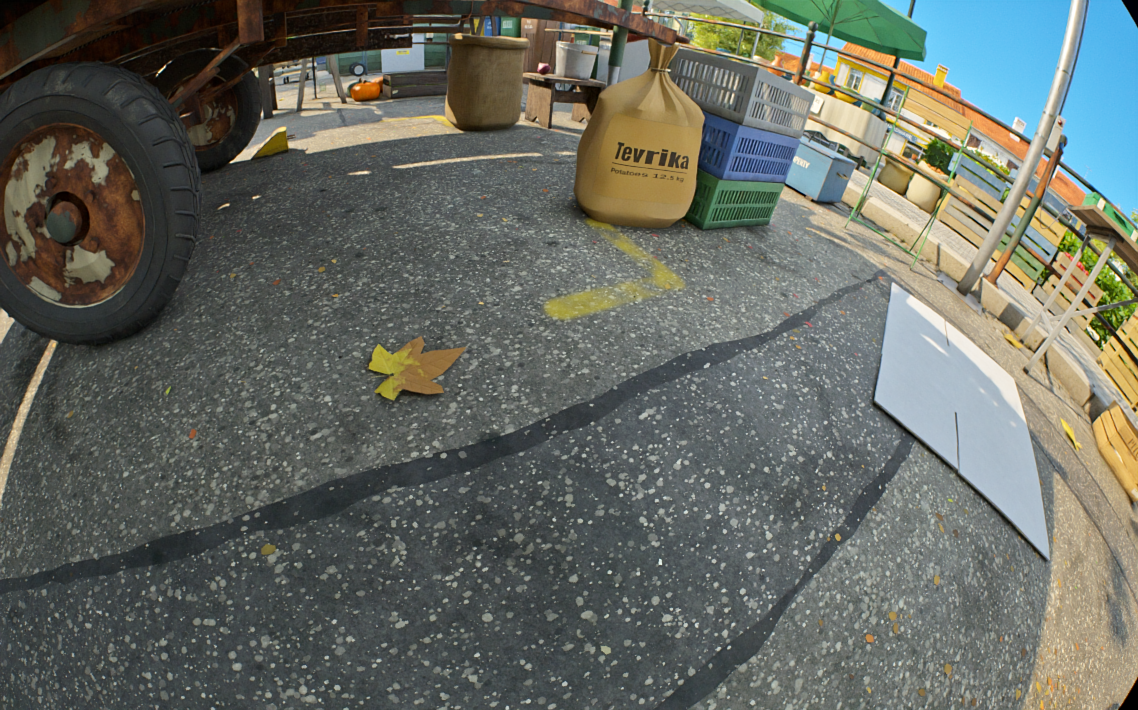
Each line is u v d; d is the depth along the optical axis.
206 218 0.904
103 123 0.291
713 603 0.367
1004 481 0.483
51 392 0.386
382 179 1.144
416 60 4.808
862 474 0.508
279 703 0.230
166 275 0.506
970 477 0.491
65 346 0.469
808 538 0.427
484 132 1.707
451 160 1.328
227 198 1.015
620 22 1.031
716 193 1.016
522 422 0.531
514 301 0.726
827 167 1.561
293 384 0.522
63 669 0.130
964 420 0.620
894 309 0.958
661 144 0.867
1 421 0.293
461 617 0.338
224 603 0.286
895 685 0.258
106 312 0.459
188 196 0.469
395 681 0.278
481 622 0.337
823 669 0.295
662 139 0.859
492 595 0.360
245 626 0.277
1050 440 0.602
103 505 0.304
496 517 0.427
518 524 0.424
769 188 1.121
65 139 0.272
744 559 0.407
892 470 0.514
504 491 0.453
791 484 0.491
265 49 1.209
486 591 0.363
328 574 0.344
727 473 0.500
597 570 0.392
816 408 0.610
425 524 0.408
